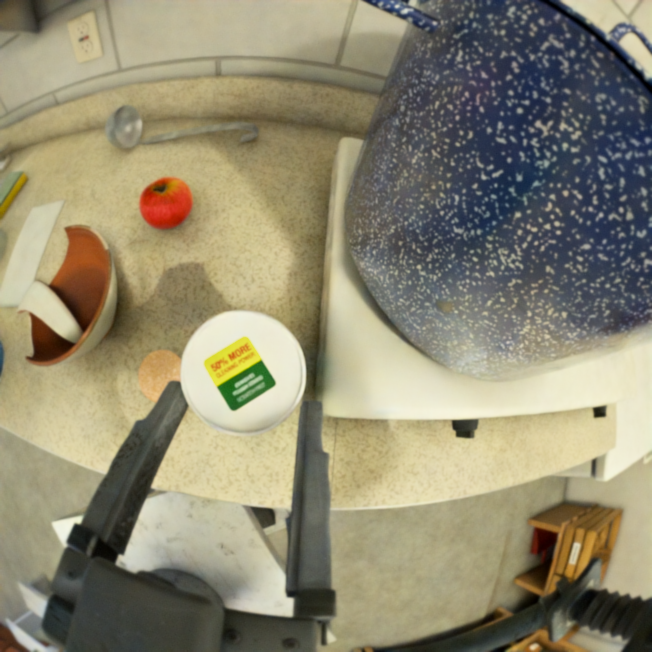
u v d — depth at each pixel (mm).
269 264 360
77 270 271
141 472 92
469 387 267
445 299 179
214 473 278
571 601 72
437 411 255
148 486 98
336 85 386
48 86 240
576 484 1186
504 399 270
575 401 290
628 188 52
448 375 266
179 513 322
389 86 144
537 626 78
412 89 118
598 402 302
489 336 173
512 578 1030
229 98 390
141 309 314
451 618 920
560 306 115
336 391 245
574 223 82
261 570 315
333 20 262
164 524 310
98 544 57
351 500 294
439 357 237
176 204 307
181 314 322
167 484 263
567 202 79
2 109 207
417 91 114
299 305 351
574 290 102
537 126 70
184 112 407
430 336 221
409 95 122
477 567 1044
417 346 247
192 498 333
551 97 57
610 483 922
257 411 142
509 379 232
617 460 413
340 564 985
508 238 114
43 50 149
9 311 264
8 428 218
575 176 69
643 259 63
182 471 271
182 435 283
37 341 217
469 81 82
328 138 453
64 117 324
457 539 1088
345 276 278
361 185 214
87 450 250
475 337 184
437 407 255
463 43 72
